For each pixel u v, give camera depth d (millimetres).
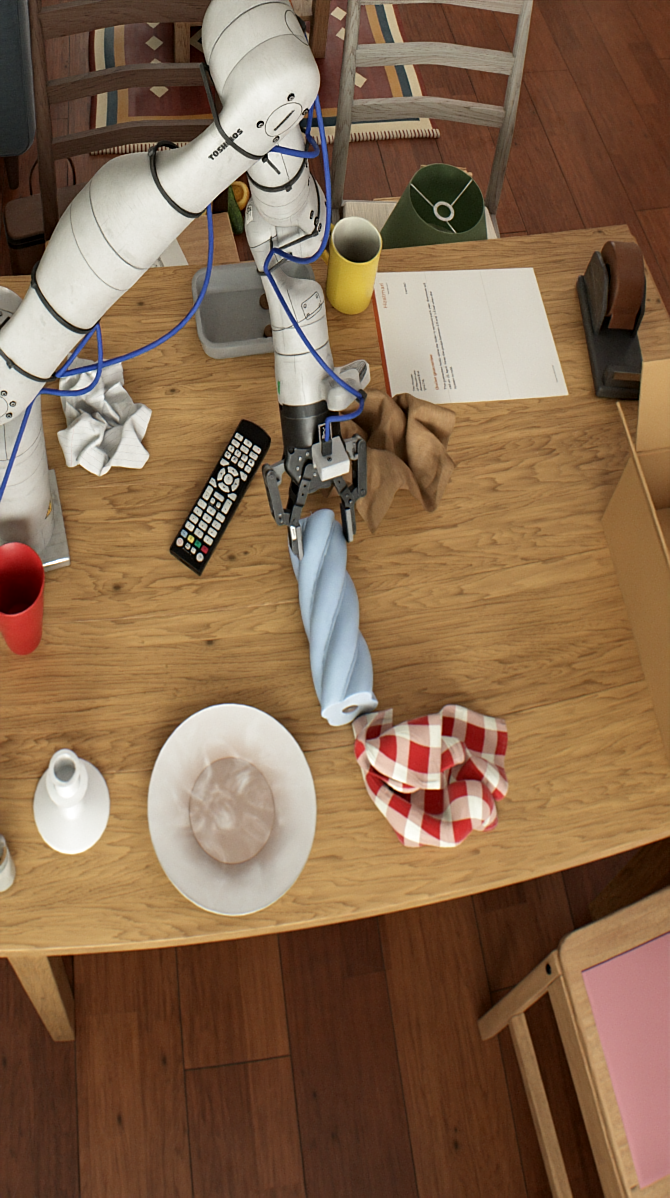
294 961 1498
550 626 1154
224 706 1075
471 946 1504
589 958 1120
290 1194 1248
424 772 998
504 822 996
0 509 1130
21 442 1077
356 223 1491
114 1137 1302
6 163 2663
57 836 978
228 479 1273
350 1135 1307
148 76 1888
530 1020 1412
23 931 916
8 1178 1249
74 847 973
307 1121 1323
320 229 1109
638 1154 947
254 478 1300
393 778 998
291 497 1165
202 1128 1316
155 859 975
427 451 1288
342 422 1311
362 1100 1343
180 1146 1297
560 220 2689
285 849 971
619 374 1352
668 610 1055
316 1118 1326
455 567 1213
